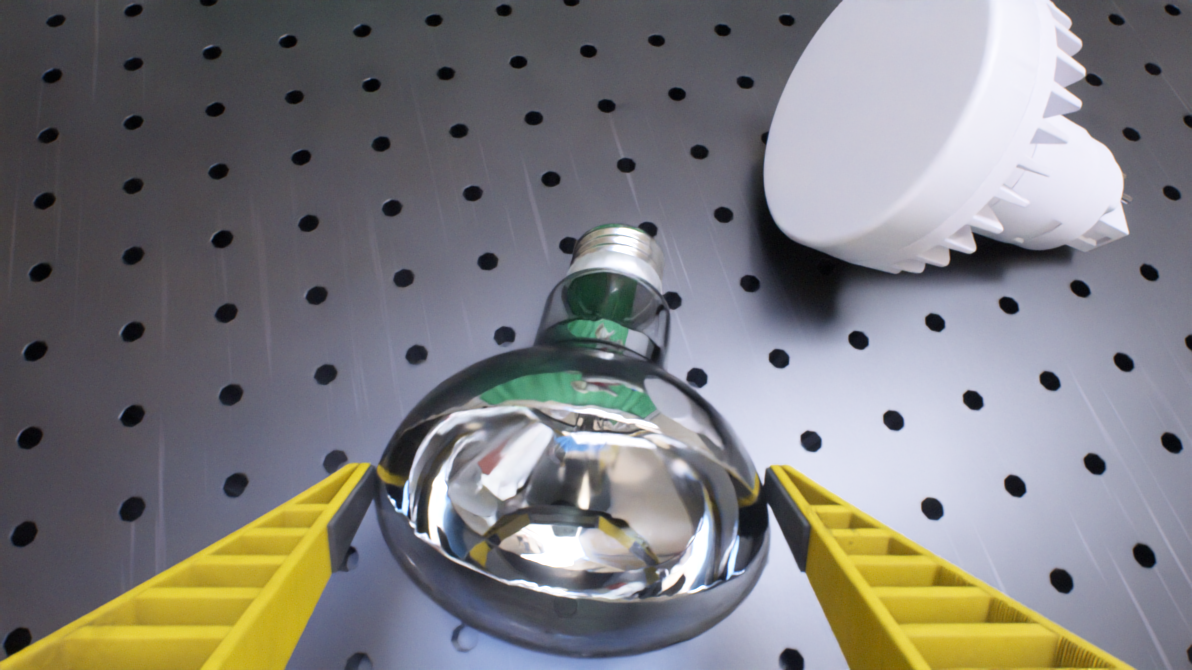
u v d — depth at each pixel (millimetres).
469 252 207
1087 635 172
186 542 171
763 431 190
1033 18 148
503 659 164
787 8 255
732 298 206
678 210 217
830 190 178
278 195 212
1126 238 221
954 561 178
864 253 175
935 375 199
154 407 184
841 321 204
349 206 212
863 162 169
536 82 235
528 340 197
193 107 224
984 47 143
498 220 212
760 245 213
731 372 196
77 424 181
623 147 226
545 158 223
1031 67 145
